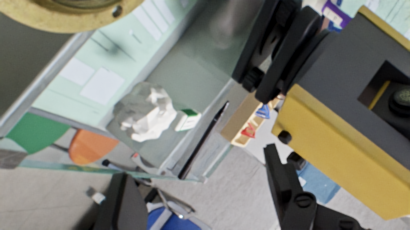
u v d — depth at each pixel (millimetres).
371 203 443
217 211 2738
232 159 2775
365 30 407
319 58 378
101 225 135
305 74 367
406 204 389
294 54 392
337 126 356
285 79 431
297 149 448
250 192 2768
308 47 387
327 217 142
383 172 363
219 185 2753
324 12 583
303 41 388
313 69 372
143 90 246
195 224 2657
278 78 411
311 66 385
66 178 1891
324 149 402
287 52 389
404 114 373
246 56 414
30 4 141
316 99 359
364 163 372
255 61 440
